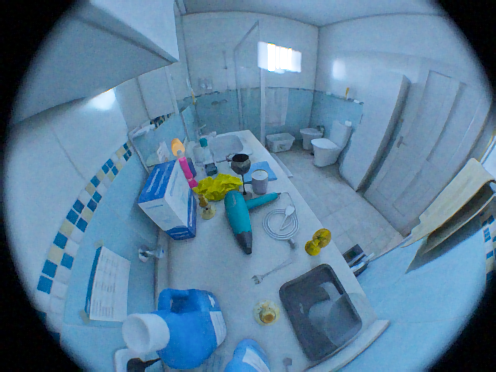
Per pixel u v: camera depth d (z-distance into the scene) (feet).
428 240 0.794
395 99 2.526
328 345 0.515
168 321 0.325
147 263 0.869
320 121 8.020
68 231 0.246
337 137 6.454
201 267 1.172
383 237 3.673
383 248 3.347
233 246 1.368
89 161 0.479
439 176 1.803
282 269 1.157
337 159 7.529
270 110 7.353
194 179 2.060
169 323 0.318
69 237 0.242
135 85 1.014
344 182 6.251
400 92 2.310
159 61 0.531
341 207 5.073
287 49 5.271
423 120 1.960
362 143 4.619
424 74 1.233
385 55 2.365
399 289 0.725
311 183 6.298
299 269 1.139
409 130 2.590
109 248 0.518
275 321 0.769
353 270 2.668
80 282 0.200
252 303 0.915
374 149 4.099
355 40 3.124
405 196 3.271
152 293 0.733
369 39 2.518
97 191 0.537
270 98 6.812
